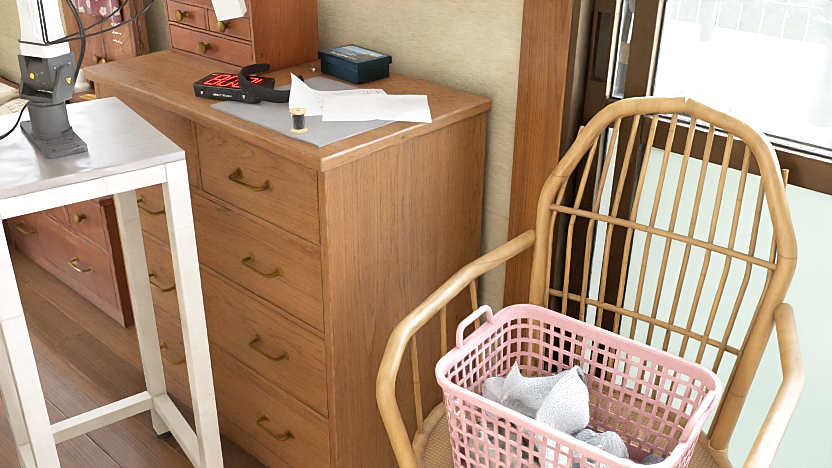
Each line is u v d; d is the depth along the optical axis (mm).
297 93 1666
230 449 2037
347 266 1567
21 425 1826
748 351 1391
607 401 1431
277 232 1608
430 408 1948
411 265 1715
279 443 1889
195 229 1827
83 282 2617
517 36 1666
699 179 1411
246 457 2012
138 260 1840
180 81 1814
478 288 1983
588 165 1510
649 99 1420
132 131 1522
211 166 1694
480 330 1401
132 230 1805
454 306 1886
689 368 1322
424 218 1698
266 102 1673
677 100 1394
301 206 1524
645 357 1364
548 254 1579
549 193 1543
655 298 1511
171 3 1968
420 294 1772
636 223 1484
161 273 2016
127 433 2087
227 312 1852
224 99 1686
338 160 1443
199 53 1962
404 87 1786
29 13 1378
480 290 1980
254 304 1759
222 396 2010
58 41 1394
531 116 1687
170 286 2006
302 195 1511
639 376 1380
